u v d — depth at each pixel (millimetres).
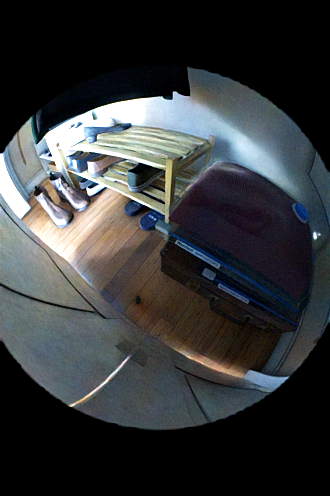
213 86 196
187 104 337
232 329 424
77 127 407
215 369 353
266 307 296
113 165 598
